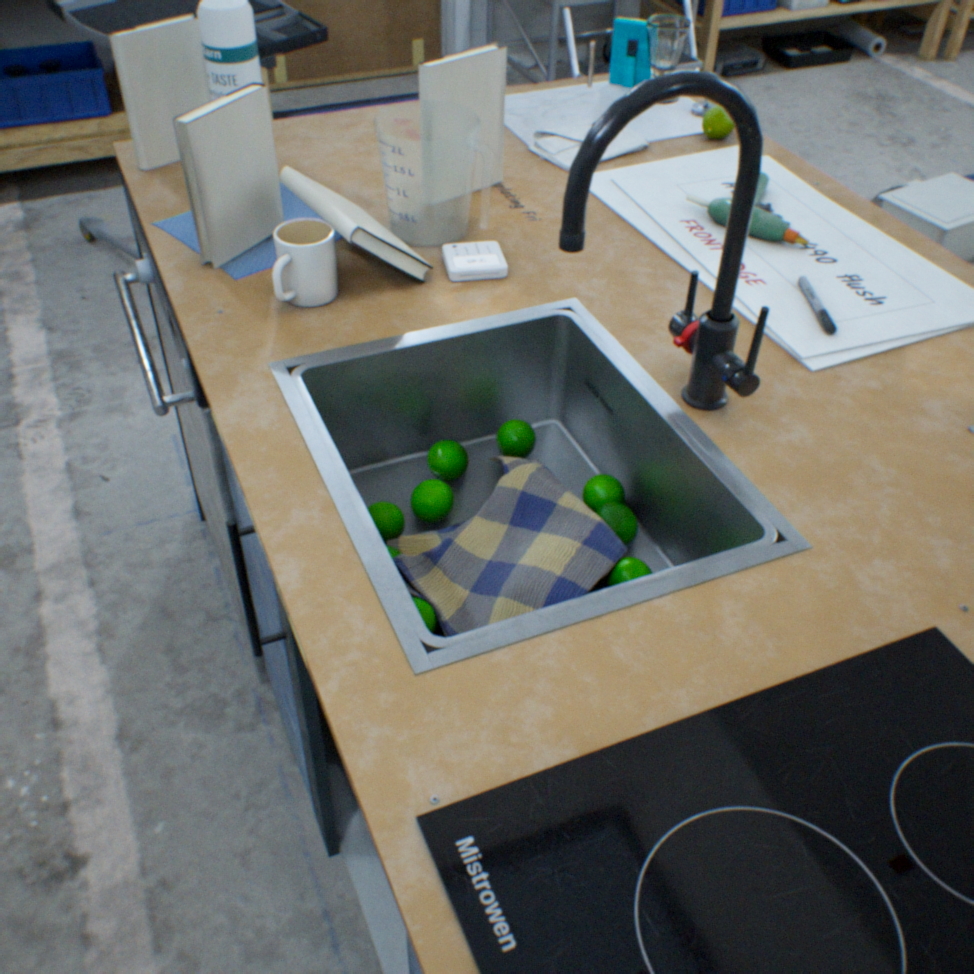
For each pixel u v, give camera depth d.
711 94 0.951
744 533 1.095
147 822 1.764
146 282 1.627
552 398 1.461
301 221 1.364
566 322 1.373
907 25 5.216
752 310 1.369
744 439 1.169
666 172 1.698
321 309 1.370
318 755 1.379
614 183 1.670
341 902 1.660
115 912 1.642
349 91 4.403
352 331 1.330
